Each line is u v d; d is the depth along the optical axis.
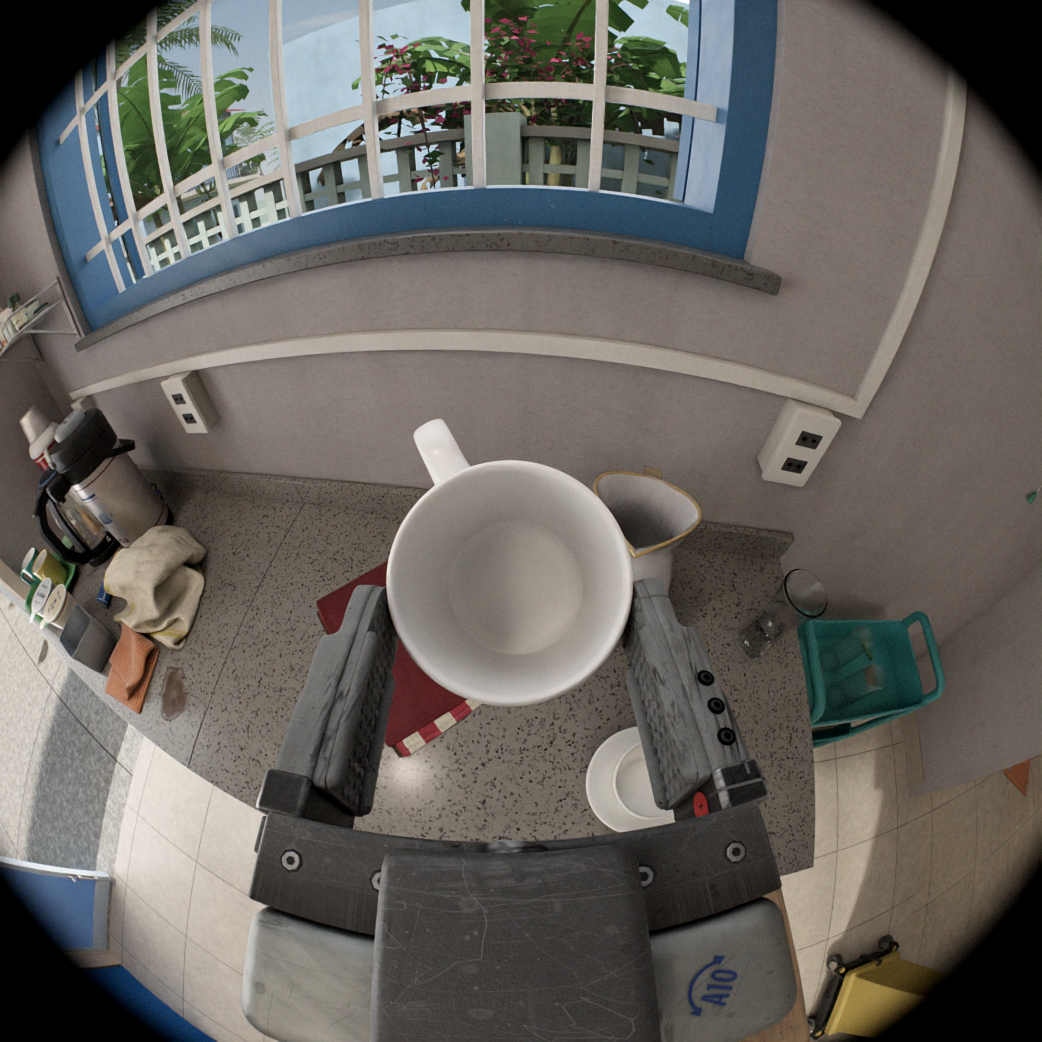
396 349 0.425
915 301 0.230
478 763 0.419
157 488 0.734
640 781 0.388
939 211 0.136
